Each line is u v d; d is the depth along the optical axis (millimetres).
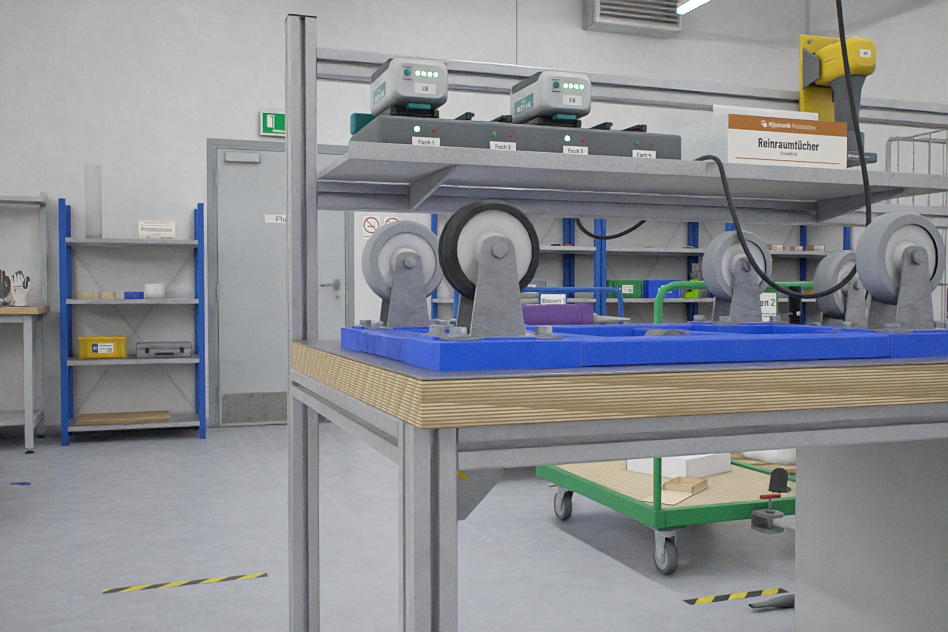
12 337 6374
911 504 1349
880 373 855
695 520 3143
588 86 1280
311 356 1163
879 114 1674
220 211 6818
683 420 820
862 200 1526
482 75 1427
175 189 6710
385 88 1213
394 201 1372
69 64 6451
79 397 6527
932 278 1009
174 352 6319
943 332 952
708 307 8265
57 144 6438
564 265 7710
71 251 6486
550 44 7681
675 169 1289
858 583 1451
